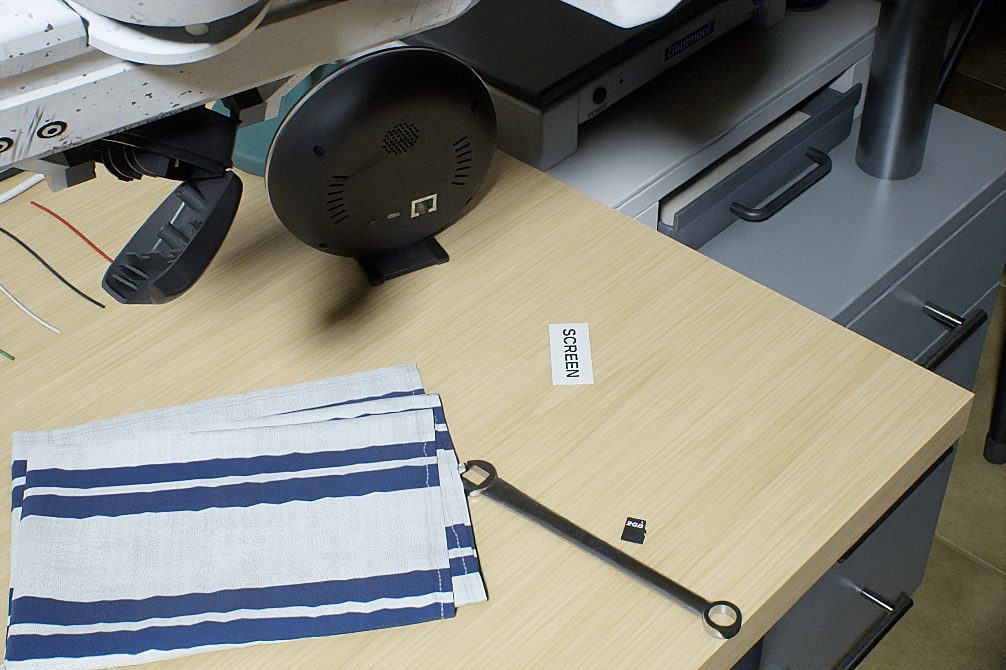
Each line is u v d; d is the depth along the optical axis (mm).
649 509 726
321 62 448
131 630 658
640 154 1056
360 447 750
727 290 852
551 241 890
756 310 839
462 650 663
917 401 780
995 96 2375
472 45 1048
